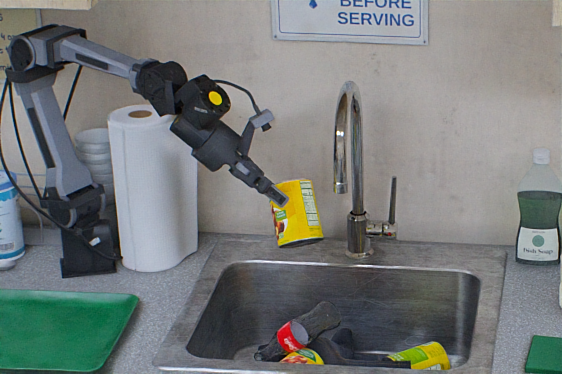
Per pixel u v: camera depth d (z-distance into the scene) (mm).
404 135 2863
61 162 2738
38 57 2637
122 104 2883
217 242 2930
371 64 2809
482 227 2930
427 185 2902
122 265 2846
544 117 2825
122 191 2766
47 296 2701
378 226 2854
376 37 2782
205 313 2700
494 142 2854
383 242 2945
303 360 2738
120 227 2810
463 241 2945
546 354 2536
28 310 2675
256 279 2877
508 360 2542
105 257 2796
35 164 2951
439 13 2758
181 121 2533
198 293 2742
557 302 2729
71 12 2814
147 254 2805
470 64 2794
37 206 2739
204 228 2979
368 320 2888
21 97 2720
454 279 2844
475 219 2924
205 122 2516
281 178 2921
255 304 2894
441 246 2922
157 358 2529
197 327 2648
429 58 2795
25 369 2462
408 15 2760
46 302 2696
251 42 2810
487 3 2743
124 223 2795
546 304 2722
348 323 2894
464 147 2863
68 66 2860
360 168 2811
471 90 2815
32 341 2576
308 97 2847
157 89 2523
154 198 2764
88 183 2782
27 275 2805
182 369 2504
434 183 2899
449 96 2823
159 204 2773
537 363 2509
